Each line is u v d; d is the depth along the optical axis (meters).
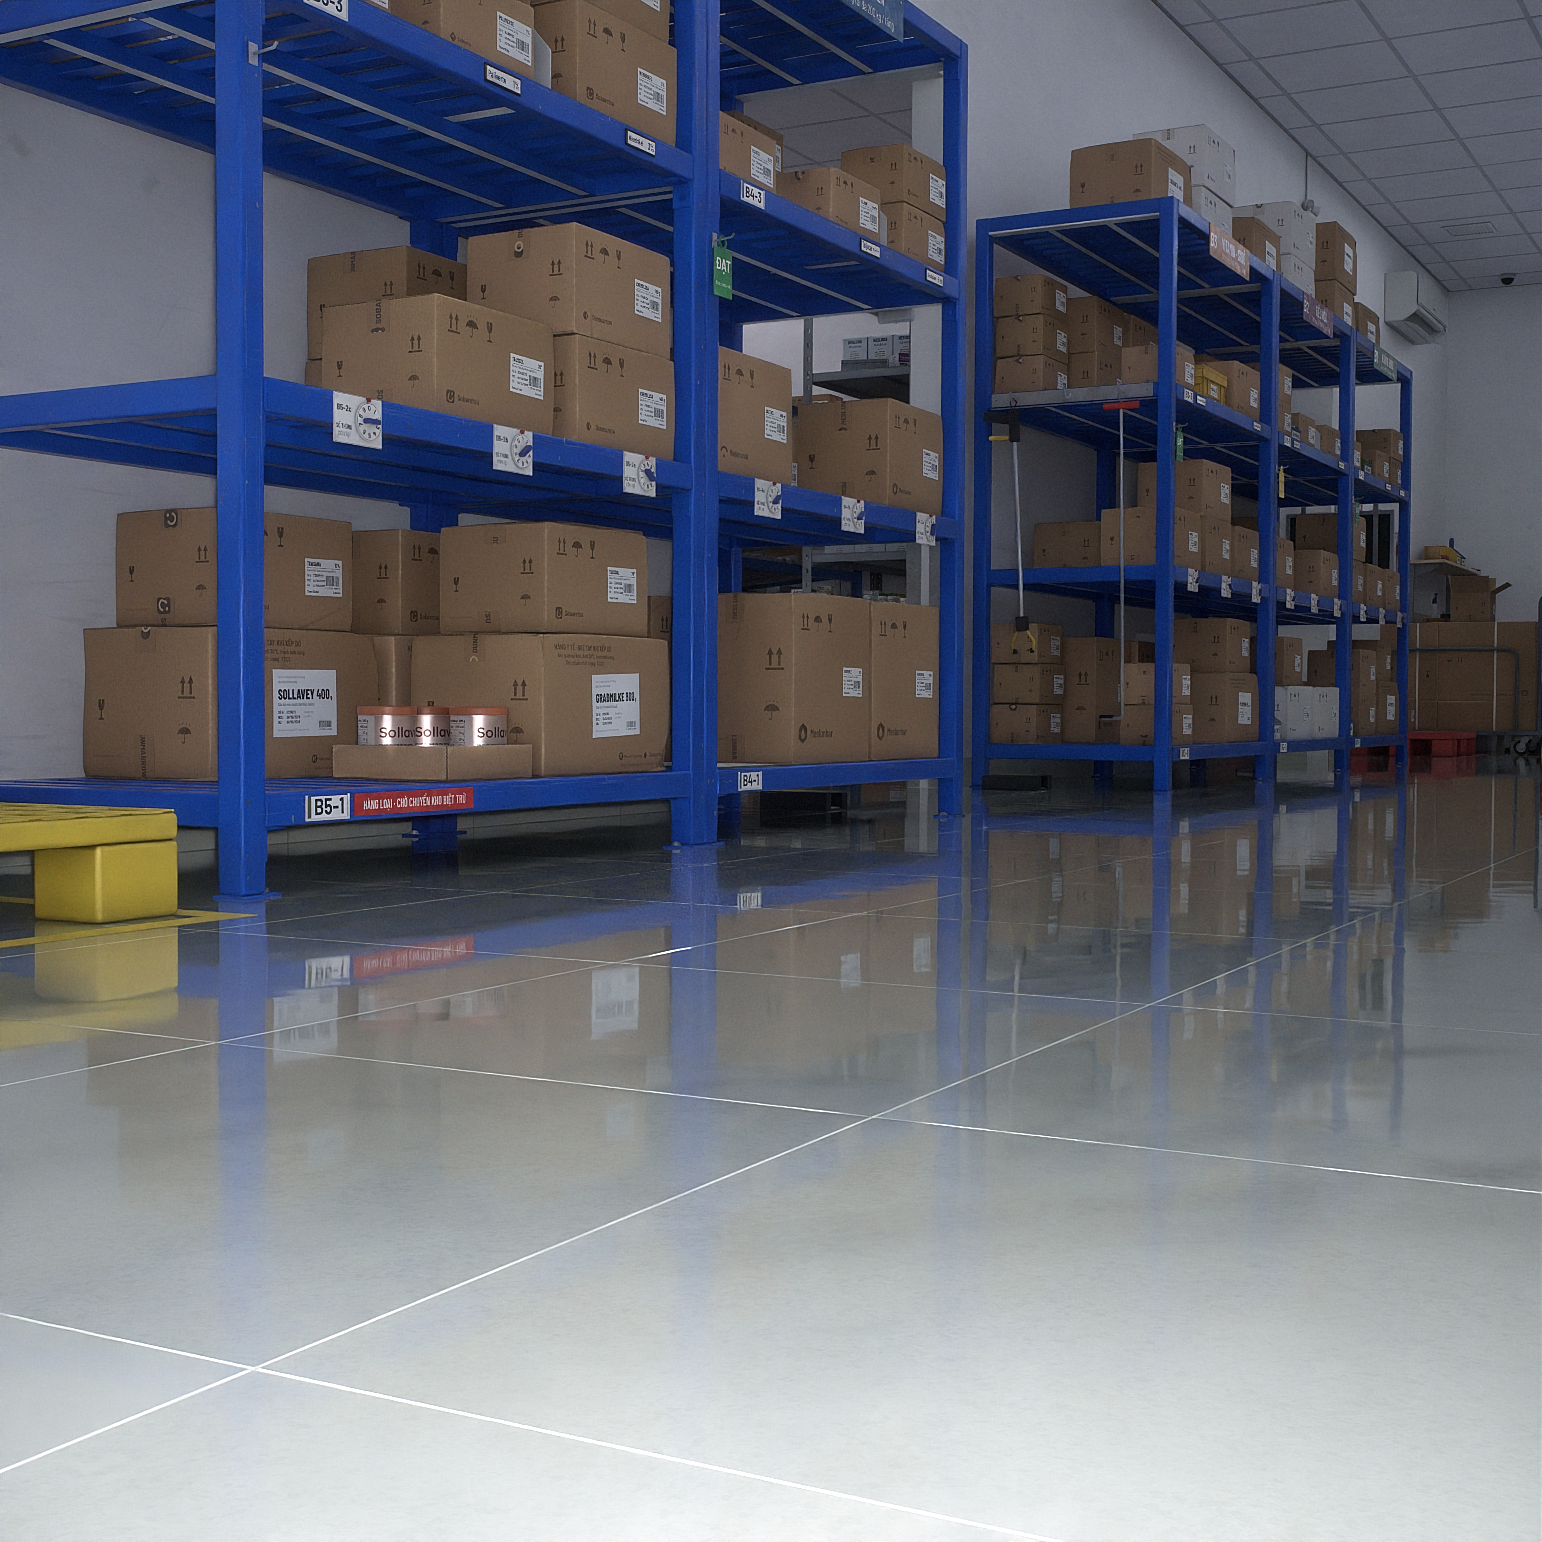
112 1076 1.510
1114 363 7.358
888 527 4.750
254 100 2.865
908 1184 1.180
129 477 3.660
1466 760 10.841
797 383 11.661
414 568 3.819
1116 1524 0.691
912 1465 0.744
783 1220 1.097
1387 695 9.750
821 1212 1.114
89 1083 1.482
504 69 3.381
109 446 3.500
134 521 3.456
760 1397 0.816
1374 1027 1.768
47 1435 0.770
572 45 3.622
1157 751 6.652
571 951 2.287
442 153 3.909
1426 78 9.740
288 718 3.474
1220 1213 1.116
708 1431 0.778
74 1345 0.878
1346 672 8.861
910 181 4.855
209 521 3.374
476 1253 1.028
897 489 4.818
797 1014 1.828
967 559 7.040
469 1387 0.826
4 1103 1.407
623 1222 1.091
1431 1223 1.096
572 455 3.579
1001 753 6.924
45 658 3.500
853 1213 1.112
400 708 3.449
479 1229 1.075
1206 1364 0.860
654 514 4.647
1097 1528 0.688
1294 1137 1.315
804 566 7.196
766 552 9.475
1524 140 10.794
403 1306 0.937
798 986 2.010
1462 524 14.725
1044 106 7.602
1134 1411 0.802
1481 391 14.638
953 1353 0.873
